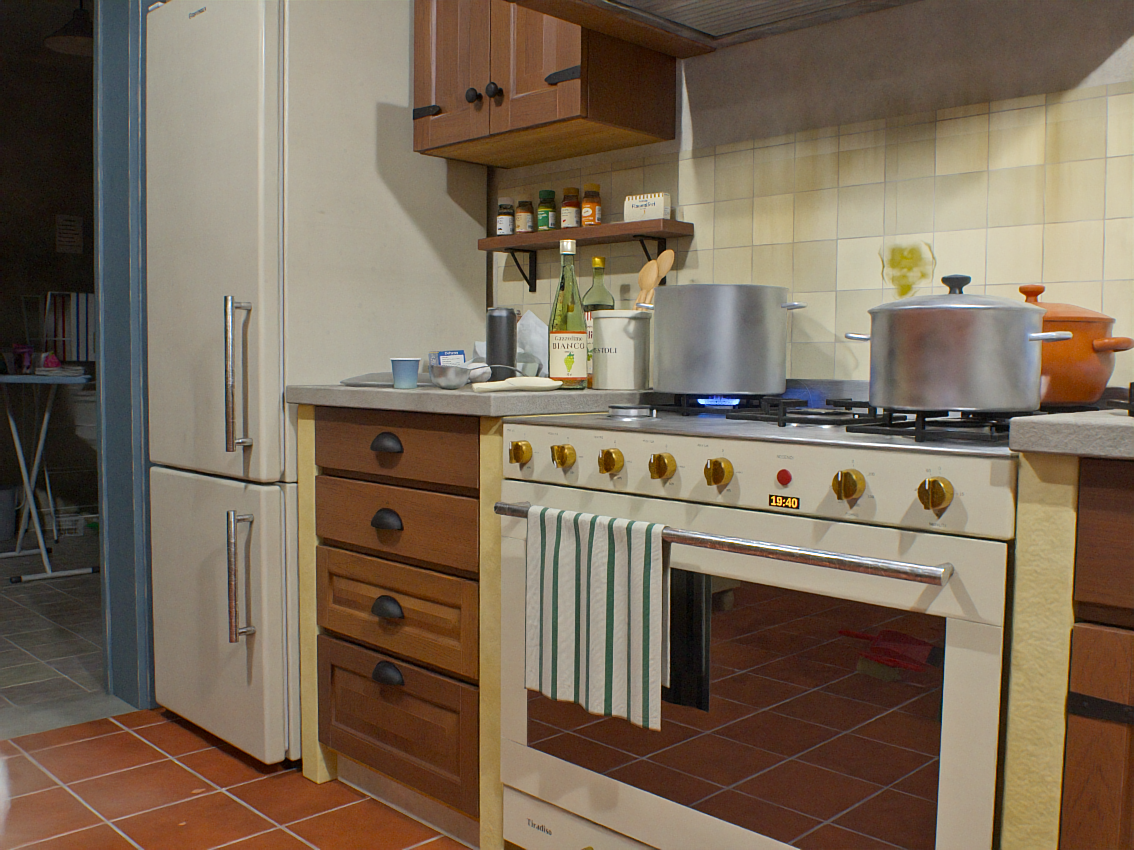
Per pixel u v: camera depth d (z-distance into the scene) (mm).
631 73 2218
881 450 1347
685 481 1574
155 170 2647
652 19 2044
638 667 1561
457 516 1969
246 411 2357
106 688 2974
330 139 2395
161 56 2604
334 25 2384
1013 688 1243
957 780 1284
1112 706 1161
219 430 2452
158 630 2743
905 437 1444
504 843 1920
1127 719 1150
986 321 1321
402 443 2081
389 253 2528
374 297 2505
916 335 1354
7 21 5030
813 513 1421
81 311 5412
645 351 2166
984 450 1250
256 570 2355
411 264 2576
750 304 1920
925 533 1306
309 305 2382
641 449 1633
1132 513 1142
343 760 2376
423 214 2593
